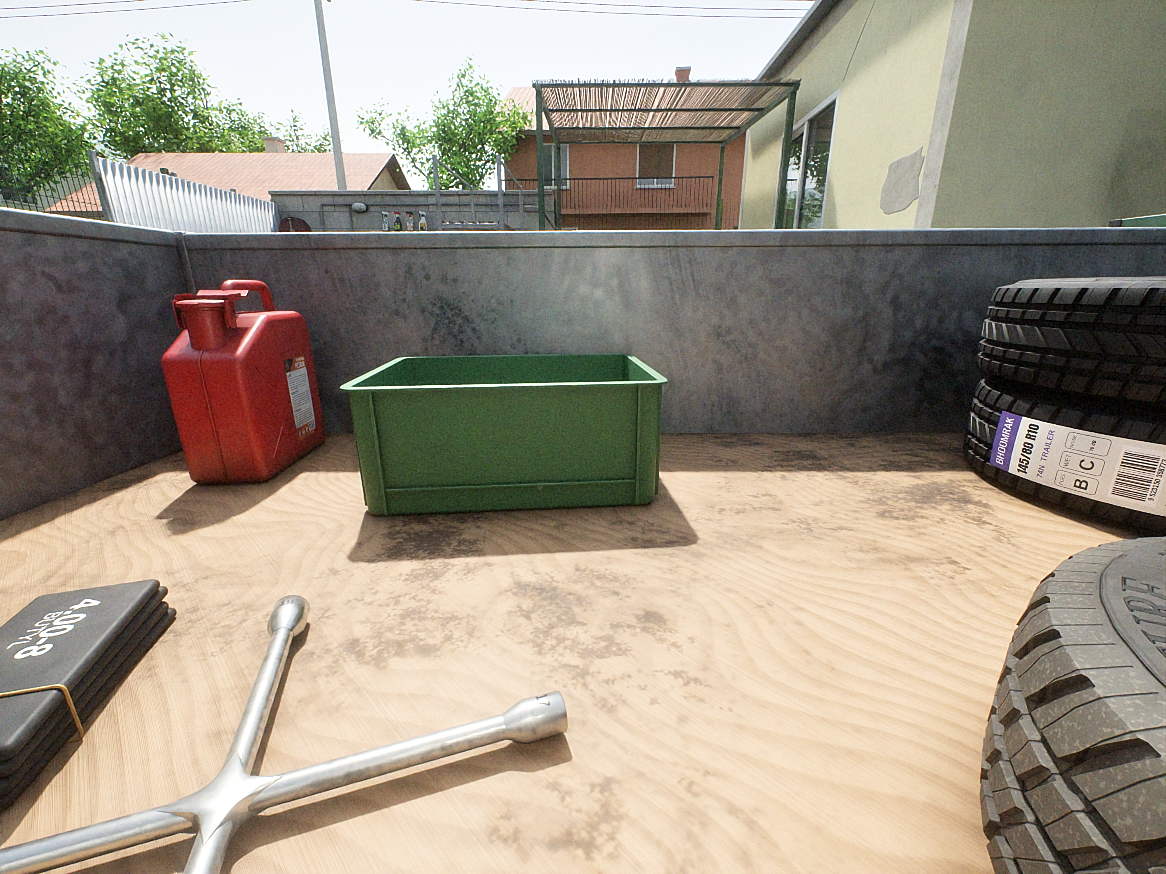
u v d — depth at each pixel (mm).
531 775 308
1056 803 193
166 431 911
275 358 803
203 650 416
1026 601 475
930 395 1006
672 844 269
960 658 403
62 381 733
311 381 922
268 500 712
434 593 492
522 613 461
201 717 351
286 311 877
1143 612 214
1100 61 2402
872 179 3178
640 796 295
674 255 933
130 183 4429
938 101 2571
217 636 433
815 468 828
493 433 636
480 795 296
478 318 970
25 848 247
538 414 634
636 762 316
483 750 325
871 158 3191
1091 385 614
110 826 257
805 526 627
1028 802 216
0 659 345
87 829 256
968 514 658
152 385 882
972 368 989
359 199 6491
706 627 441
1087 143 2506
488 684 379
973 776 306
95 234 778
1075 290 617
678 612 462
